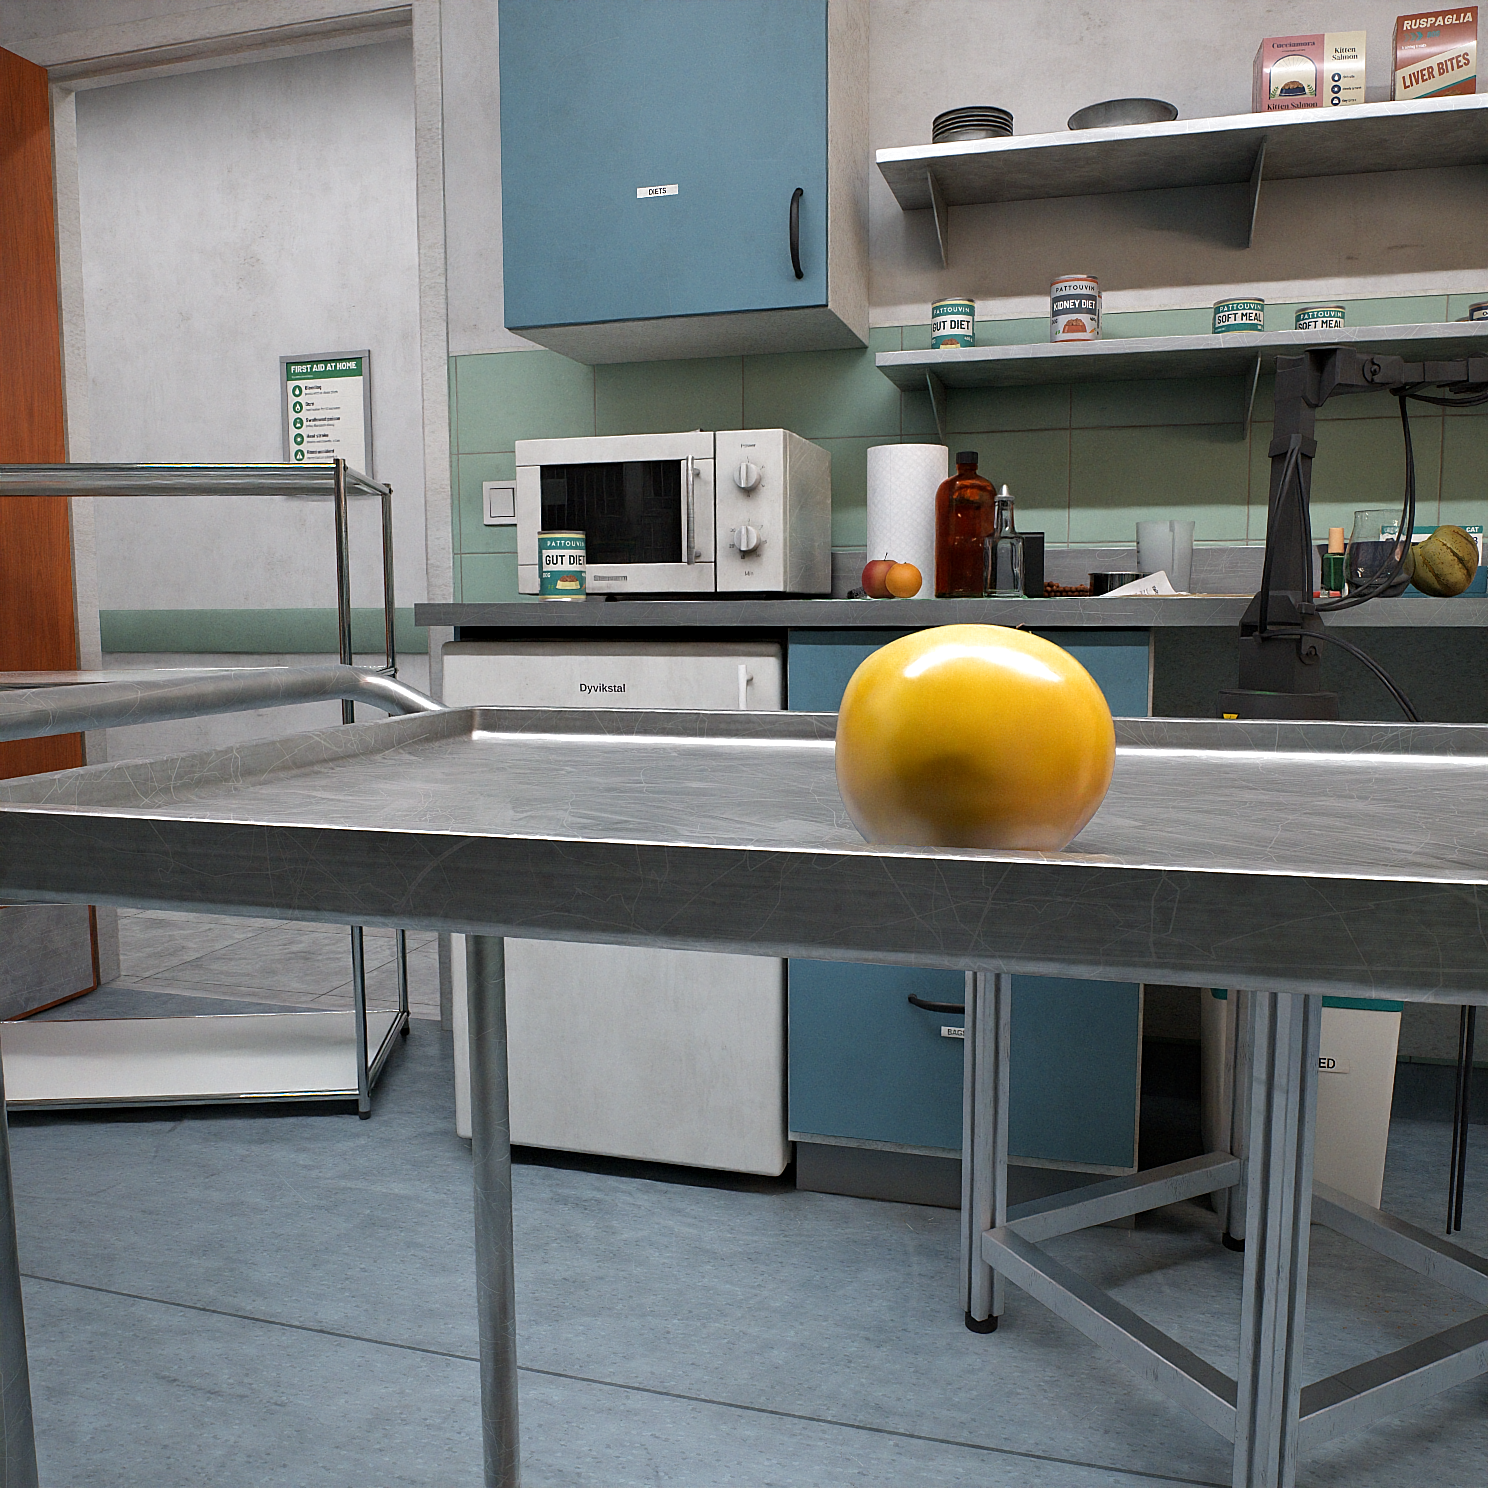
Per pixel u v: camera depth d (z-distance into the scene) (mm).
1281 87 1955
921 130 2285
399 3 2528
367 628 4289
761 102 2011
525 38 2108
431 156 2540
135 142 4373
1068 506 2283
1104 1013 1752
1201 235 2175
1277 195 2135
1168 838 463
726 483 2044
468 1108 2063
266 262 4277
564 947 1985
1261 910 313
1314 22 2092
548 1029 2008
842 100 2088
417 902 379
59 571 2861
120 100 4373
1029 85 2226
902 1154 1927
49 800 497
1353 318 2123
